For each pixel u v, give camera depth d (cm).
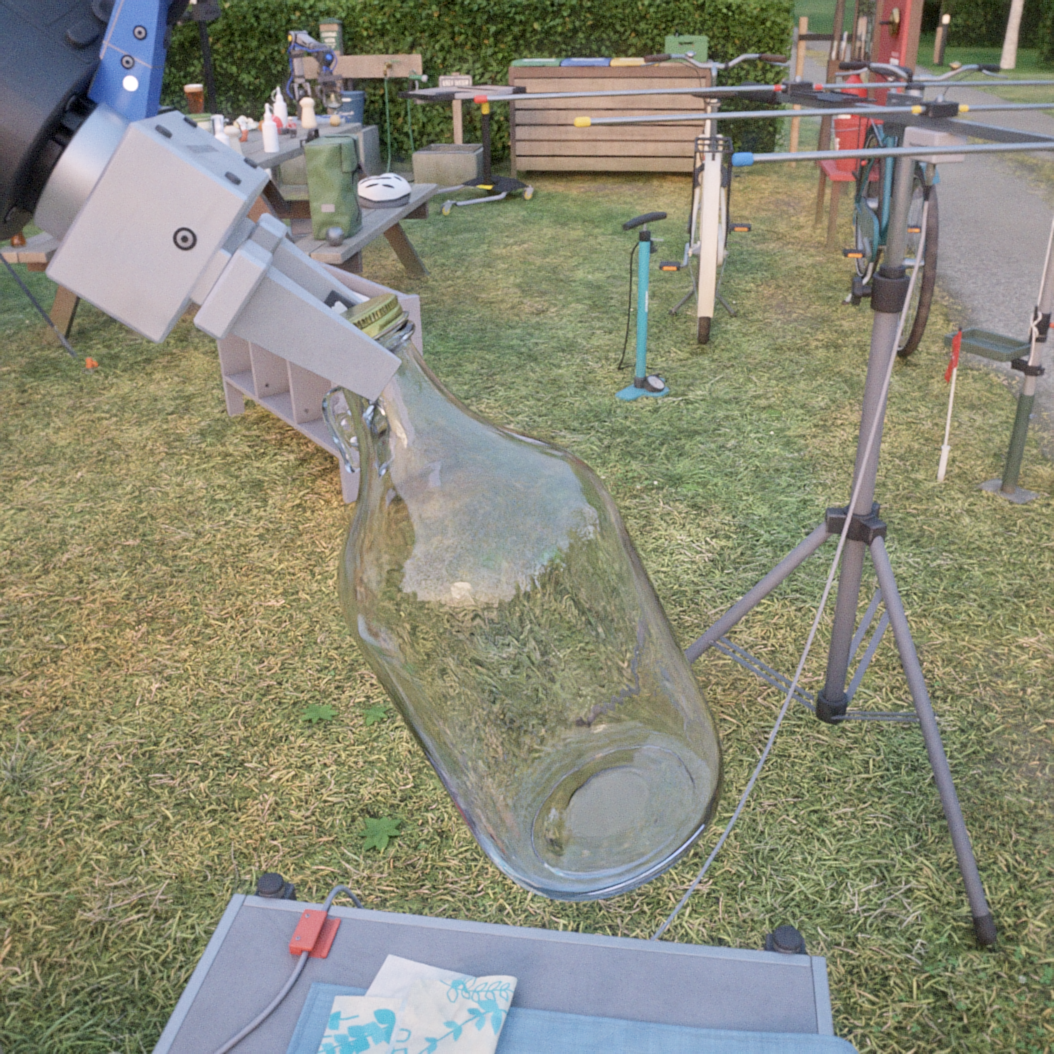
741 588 249.4
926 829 177.0
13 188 34.0
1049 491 294.2
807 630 232.4
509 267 544.9
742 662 180.2
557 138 775.3
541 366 396.2
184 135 37.0
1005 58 2082.9
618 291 493.2
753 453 316.5
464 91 700.8
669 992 79.4
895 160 462.8
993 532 272.9
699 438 330.1
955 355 282.0
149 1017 146.1
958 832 155.6
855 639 190.4
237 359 353.4
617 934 158.8
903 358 403.9
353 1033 76.1
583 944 83.9
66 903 165.3
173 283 35.5
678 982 80.3
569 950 83.3
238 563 266.0
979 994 146.5
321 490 304.4
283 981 80.9
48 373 405.8
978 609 238.4
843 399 362.8
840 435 333.5
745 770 192.0
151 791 189.3
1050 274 265.3
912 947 154.8
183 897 166.5
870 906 161.3
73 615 244.6
